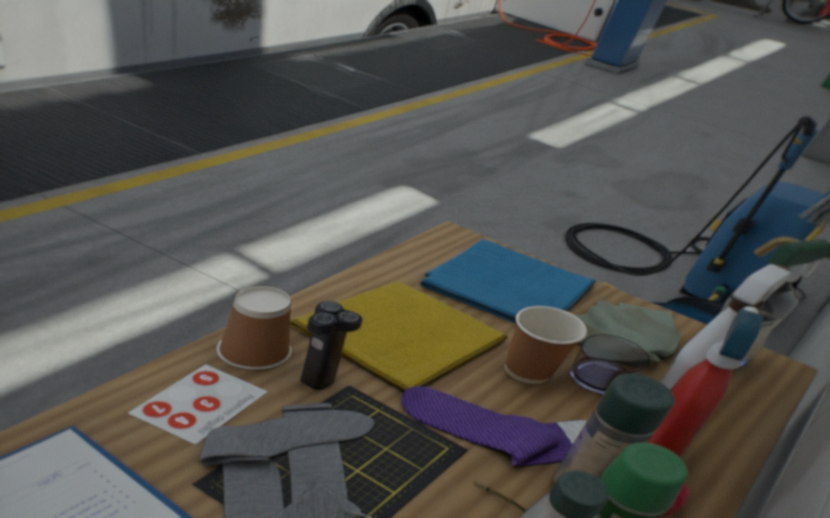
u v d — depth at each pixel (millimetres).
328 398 997
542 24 6428
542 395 1076
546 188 3684
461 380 1075
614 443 847
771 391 1177
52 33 3715
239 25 4545
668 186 3943
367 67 4797
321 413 962
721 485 988
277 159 3467
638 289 2996
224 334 1024
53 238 2643
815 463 872
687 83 5639
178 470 866
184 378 989
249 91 4115
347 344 1085
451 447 958
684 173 4131
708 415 919
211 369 1011
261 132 3696
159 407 939
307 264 2761
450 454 948
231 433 903
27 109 3459
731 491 982
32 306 2324
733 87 5723
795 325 2954
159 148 3359
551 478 946
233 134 3625
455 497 895
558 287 1318
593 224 3371
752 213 2623
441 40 5593
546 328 1109
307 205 3143
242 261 2709
